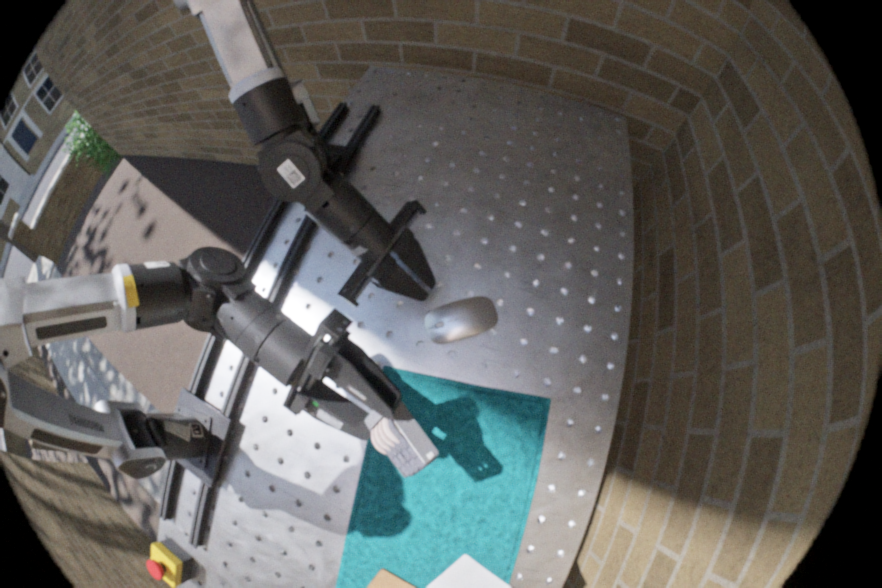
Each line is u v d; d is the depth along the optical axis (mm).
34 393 113
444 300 462
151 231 1502
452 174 546
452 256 487
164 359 1204
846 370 105
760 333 294
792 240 244
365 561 331
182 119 1262
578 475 359
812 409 153
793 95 187
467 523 346
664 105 582
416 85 654
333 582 320
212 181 1582
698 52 403
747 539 162
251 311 240
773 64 213
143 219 1552
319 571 327
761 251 316
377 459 384
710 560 203
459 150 566
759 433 238
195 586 297
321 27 688
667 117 608
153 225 1518
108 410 231
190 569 306
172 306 202
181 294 208
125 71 877
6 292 71
